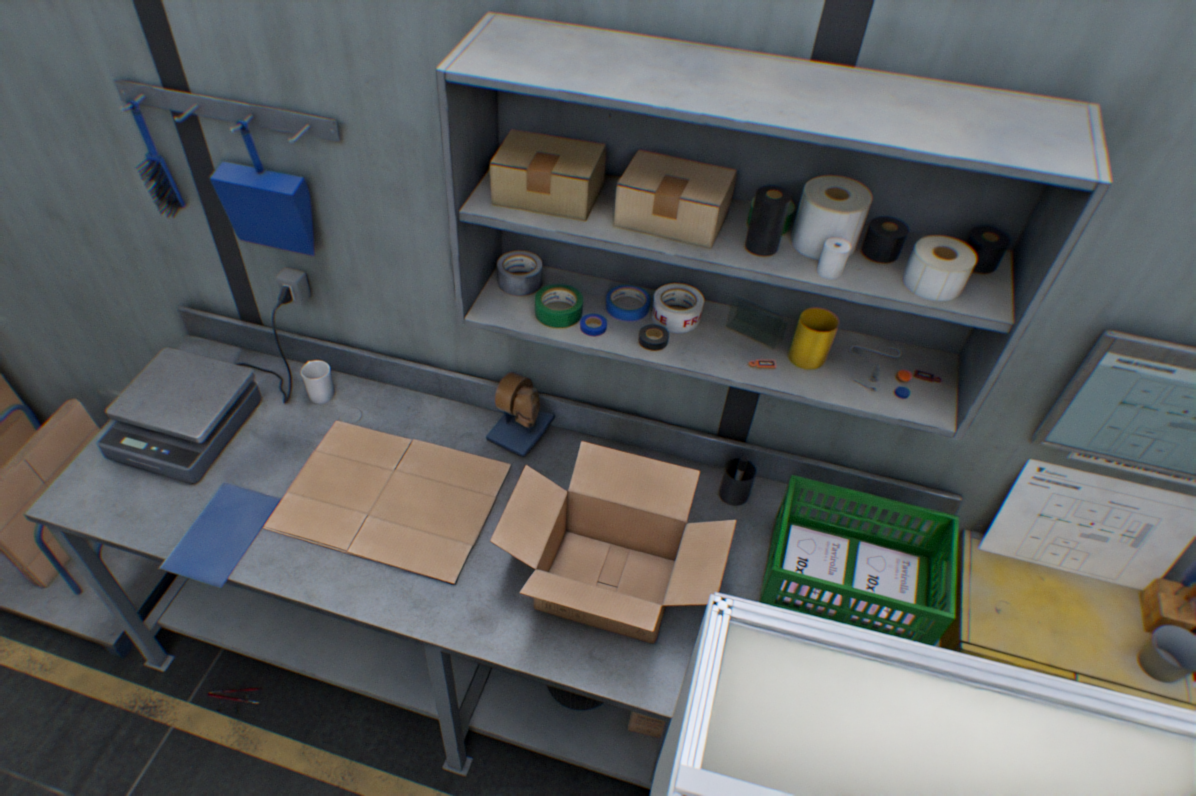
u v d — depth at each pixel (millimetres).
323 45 1789
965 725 1395
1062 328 1720
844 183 1565
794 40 1485
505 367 2337
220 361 2387
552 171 1610
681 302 1902
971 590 2101
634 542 2094
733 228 1652
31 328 2966
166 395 2299
